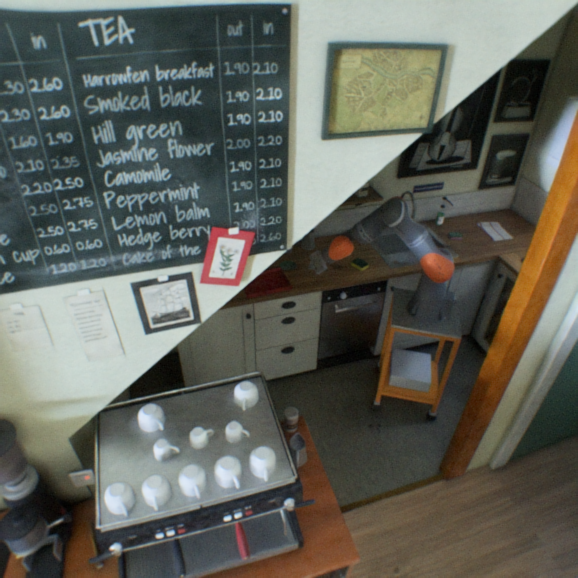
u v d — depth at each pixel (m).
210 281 1.287
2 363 1.244
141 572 1.478
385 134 1.179
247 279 1.340
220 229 1.197
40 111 0.901
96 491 1.325
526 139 3.403
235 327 2.887
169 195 1.101
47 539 1.519
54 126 0.928
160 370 3.447
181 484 1.351
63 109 0.914
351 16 0.992
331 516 1.709
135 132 0.991
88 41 0.856
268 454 1.417
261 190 1.170
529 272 1.851
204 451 1.488
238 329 2.905
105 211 1.075
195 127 1.025
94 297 1.213
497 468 2.843
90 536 1.594
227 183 1.130
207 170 1.094
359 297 3.061
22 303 1.157
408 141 1.232
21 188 0.979
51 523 1.521
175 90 0.965
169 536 1.325
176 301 1.305
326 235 3.362
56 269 1.122
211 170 1.097
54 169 0.980
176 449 1.457
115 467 1.428
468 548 2.436
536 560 2.384
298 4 0.945
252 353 3.066
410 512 2.613
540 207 3.465
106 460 1.446
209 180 1.110
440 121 3.091
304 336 3.127
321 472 1.856
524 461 2.880
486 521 2.560
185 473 1.357
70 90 0.898
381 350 3.371
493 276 3.335
